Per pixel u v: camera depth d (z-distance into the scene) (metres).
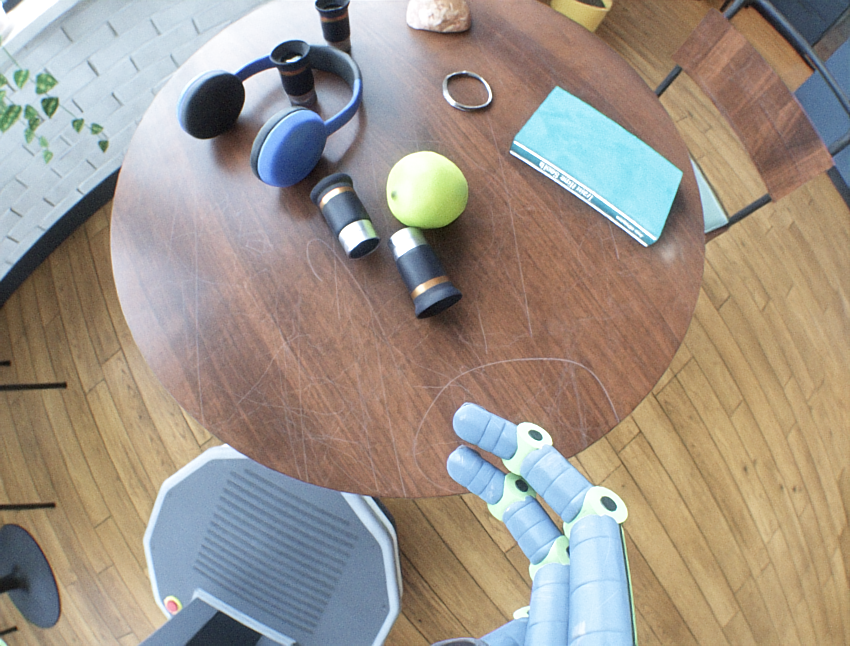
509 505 0.128
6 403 0.927
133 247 0.325
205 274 0.323
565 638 0.078
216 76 0.297
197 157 0.351
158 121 0.363
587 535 0.095
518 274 0.337
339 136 0.362
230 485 0.712
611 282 0.341
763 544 0.955
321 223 0.339
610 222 0.356
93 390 0.976
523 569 0.937
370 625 0.661
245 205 0.340
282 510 0.709
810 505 0.990
